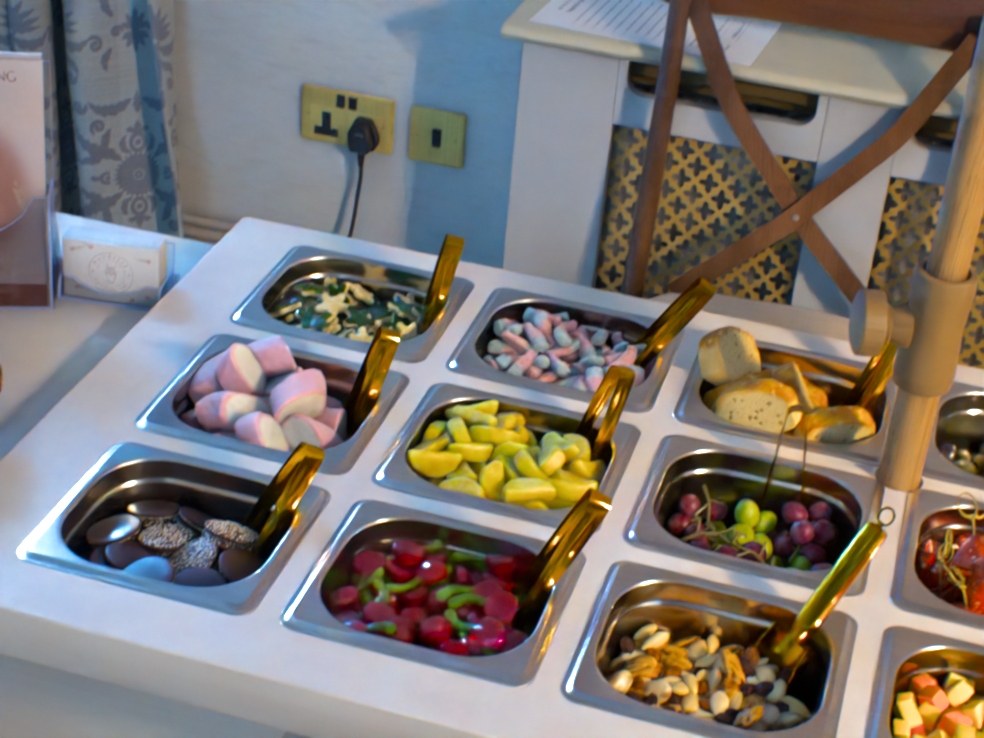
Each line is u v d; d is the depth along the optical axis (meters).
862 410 1.464
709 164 2.391
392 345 1.429
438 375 1.493
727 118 2.294
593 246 2.476
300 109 2.763
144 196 2.807
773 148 2.335
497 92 2.656
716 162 2.386
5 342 1.519
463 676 1.172
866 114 2.278
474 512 1.330
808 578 1.286
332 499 1.330
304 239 1.684
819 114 2.296
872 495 1.383
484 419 1.420
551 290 1.636
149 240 1.574
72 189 2.900
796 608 1.255
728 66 2.267
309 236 1.690
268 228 1.697
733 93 2.278
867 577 1.298
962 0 2.182
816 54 2.339
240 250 1.655
